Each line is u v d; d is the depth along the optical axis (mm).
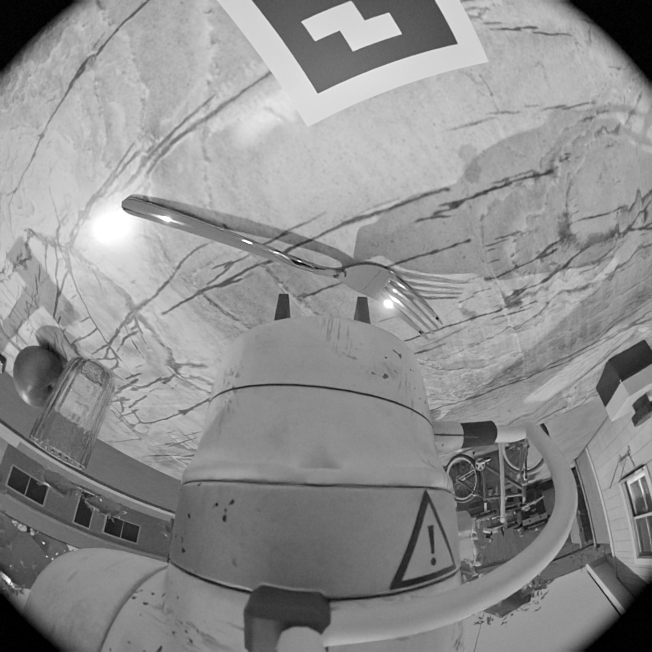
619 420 1974
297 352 78
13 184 95
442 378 225
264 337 86
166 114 91
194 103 90
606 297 152
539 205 115
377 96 90
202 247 144
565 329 180
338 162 113
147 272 155
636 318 164
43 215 117
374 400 71
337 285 162
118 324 188
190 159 109
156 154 105
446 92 84
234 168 114
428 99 88
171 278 159
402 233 137
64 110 75
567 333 183
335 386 71
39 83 57
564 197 108
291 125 101
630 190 91
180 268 154
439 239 138
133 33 57
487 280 154
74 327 192
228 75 82
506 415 280
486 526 4939
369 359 79
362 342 83
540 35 50
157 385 247
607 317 167
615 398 199
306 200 126
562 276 145
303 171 116
